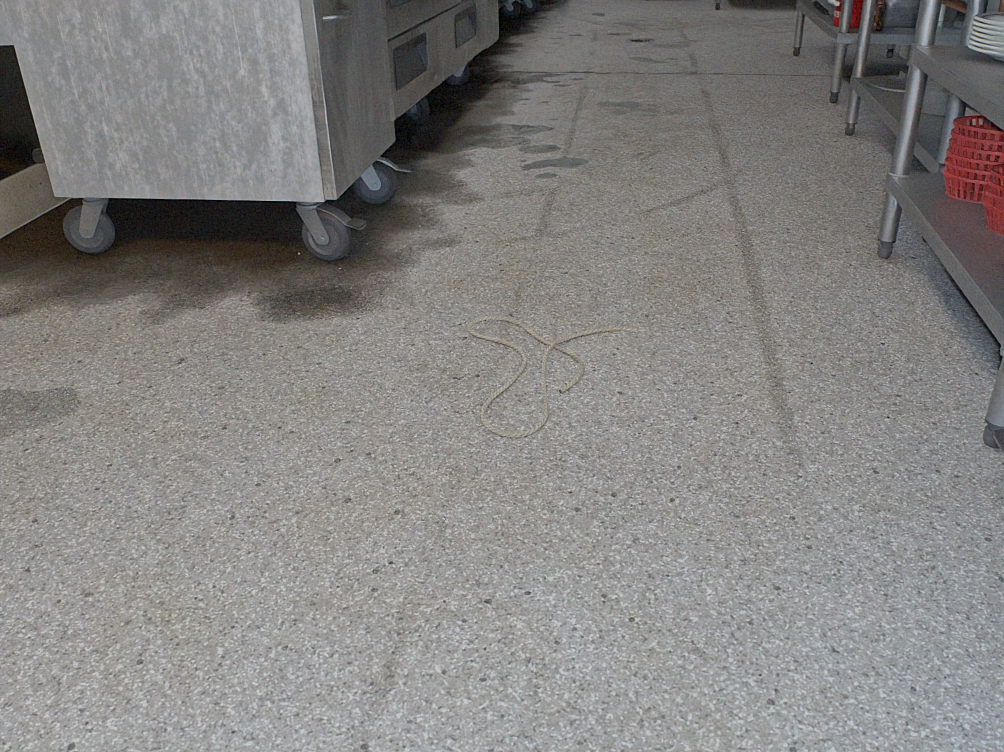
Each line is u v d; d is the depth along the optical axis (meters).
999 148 1.740
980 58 1.674
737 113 3.300
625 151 2.868
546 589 1.109
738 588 1.101
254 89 1.864
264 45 1.813
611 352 1.657
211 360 1.670
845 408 1.464
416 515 1.246
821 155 2.785
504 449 1.385
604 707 0.947
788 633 1.032
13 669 1.008
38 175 2.448
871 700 0.942
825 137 2.977
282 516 1.251
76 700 0.968
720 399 1.499
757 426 1.423
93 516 1.259
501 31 5.264
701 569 1.133
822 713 0.930
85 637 1.052
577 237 2.190
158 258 2.143
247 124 1.905
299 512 1.258
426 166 2.772
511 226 2.271
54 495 1.305
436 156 2.870
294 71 1.831
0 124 2.297
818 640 1.021
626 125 3.171
